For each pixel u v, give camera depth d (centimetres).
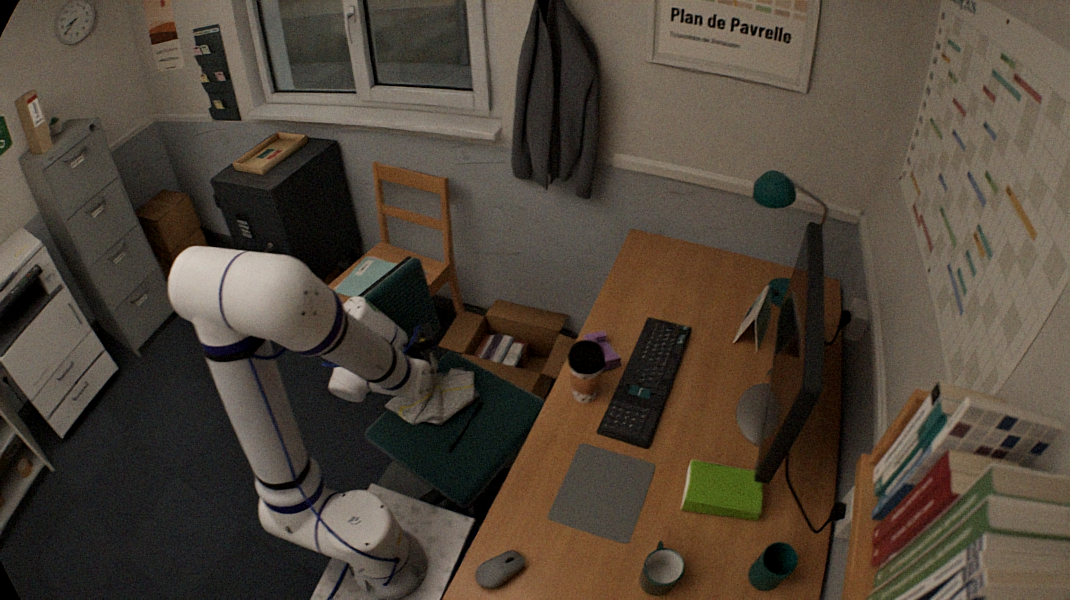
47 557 144.8
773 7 126.4
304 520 102.8
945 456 39.8
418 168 218.1
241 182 199.9
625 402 135.3
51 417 182.7
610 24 150.6
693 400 136.2
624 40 152.5
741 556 103.4
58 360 186.7
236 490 191.5
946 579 31.1
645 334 152.1
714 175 169.7
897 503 49.3
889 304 114.6
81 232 192.5
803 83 136.8
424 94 197.8
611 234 203.5
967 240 73.0
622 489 118.0
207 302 73.6
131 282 232.3
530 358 245.4
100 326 262.5
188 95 243.4
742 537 106.9
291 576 165.9
